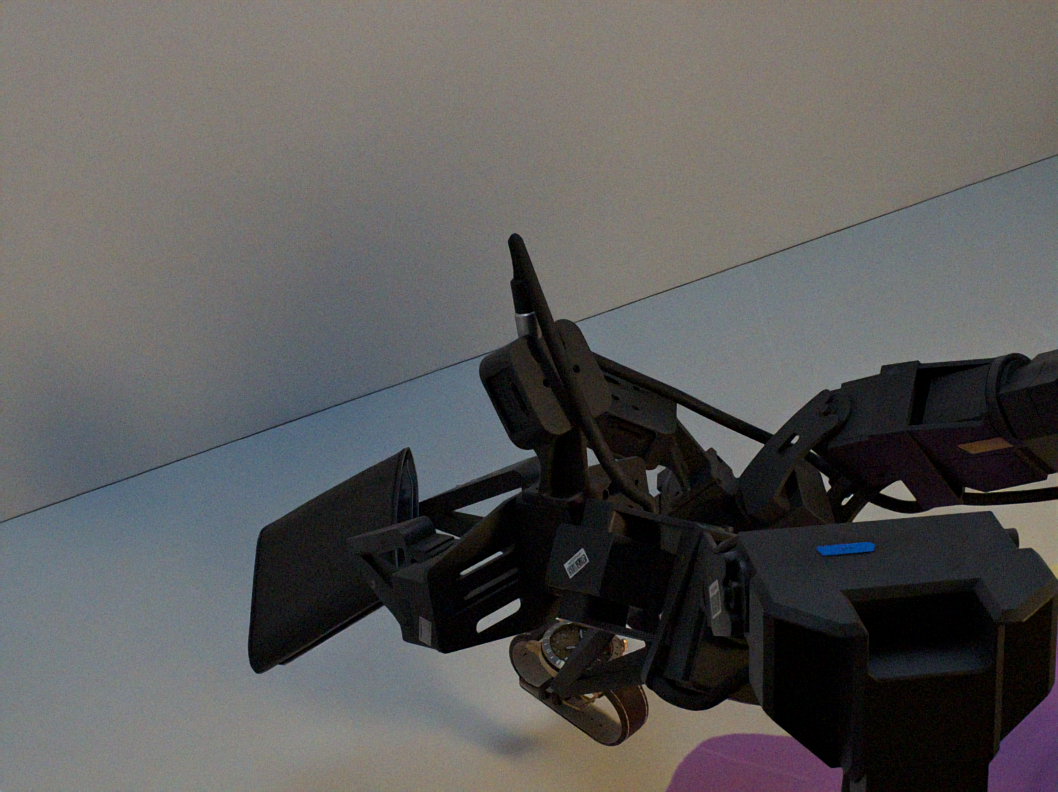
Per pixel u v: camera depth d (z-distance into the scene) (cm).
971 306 199.8
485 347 194.1
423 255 187.1
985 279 203.1
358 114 178.7
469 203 187.3
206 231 176.0
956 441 138.8
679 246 200.4
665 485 149.0
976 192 214.3
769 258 205.7
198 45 169.5
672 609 117.9
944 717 87.9
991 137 214.2
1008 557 90.4
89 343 174.8
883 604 88.7
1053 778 156.1
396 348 189.4
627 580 124.4
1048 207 212.3
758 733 159.4
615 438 143.2
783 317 198.5
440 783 155.7
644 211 196.9
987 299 200.6
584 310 197.9
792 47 197.9
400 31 177.6
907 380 140.6
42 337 172.6
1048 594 88.4
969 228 209.5
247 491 180.1
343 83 176.9
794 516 143.0
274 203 178.1
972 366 139.4
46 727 159.9
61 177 168.1
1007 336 196.3
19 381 173.1
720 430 186.1
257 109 174.0
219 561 173.6
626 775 156.3
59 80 165.0
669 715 160.7
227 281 178.7
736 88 196.6
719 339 196.0
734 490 146.2
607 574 123.4
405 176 183.2
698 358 193.8
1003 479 140.9
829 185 206.4
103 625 168.0
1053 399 133.8
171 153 171.9
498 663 164.8
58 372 174.4
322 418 187.4
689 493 145.4
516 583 129.1
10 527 176.7
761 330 197.0
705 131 196.8
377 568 134.0
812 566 91.1
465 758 157.5
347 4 174.4
